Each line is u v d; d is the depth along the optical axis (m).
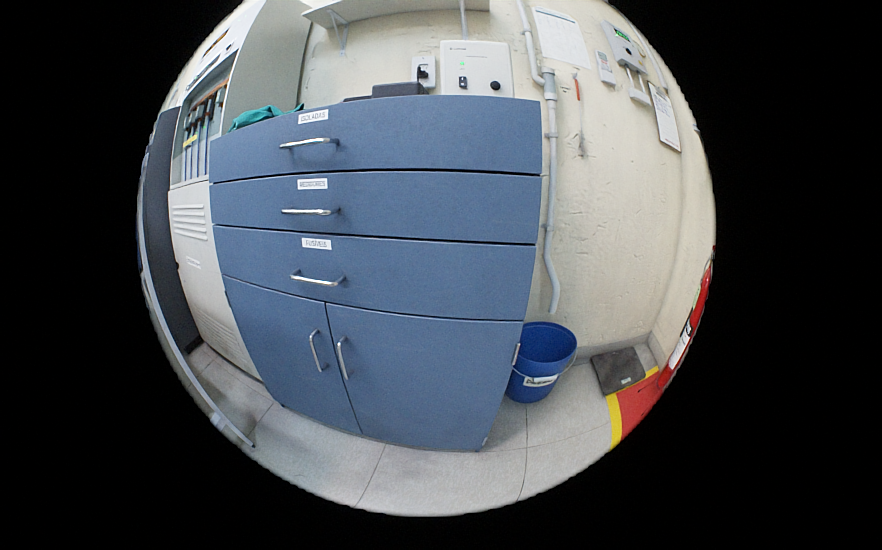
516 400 0.792
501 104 0.348
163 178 0.605
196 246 0.629
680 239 0.727
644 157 0.731
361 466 0.489
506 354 0.439
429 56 0.775
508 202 0.380
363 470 0.471
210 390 0.542
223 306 0.658
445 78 0.500
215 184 0.474
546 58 0.731
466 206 0.392
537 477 0.355
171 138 0.597
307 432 0.595
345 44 0.833
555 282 0.773
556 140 0.770
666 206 0.744
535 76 0.725
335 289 0.464
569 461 0.371
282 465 0.343
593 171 0.802
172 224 0.664
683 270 0.661
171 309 0.631
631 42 0.502
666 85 0.521
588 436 0.471
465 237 0.402
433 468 0.508
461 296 0.425
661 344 0.697
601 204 0.821
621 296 0.877
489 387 0.464
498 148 0.365
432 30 0.776
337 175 0.414
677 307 0.646
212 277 0.637
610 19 0.539
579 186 0.825
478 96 0.351
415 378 0.486
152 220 0.532
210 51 0.473
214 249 0.602
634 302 0.868
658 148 0.697
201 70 0.500
